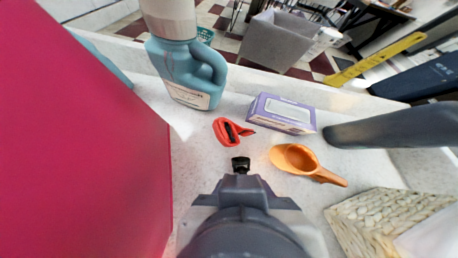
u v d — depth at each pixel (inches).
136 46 11.41
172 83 8.50
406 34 82.67
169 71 7.26
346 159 12.67
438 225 6.12
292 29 52.58
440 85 55.76
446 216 6.55
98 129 2.97
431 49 199.44
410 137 7.92
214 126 10.09
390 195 9.54
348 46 122.11
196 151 10.16
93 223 2.44
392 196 9.43
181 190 8.53
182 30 5.21
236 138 9.44
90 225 2.38
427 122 7.29
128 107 4.31
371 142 9.81
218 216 2.30
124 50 11.63
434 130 7.07
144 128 5.39
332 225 8.88
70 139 2.30
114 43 11.21
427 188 11.65
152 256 4.52
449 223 6.08
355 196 10.27
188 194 8.48
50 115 2.03
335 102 15.04
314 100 14.97
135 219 3.76
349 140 11.13
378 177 12.24
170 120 11.20
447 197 8.07
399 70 116.59
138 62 12.46
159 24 4.86
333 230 8.83
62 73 2.31
